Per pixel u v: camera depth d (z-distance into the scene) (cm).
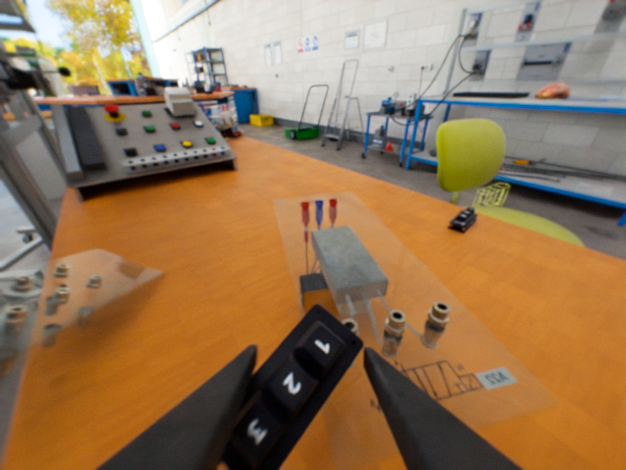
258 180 73.4
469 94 255.2
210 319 30.5
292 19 516.9
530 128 280.9
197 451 5.9
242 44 701.1
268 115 703.6
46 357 26.7
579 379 23.7
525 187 272.7
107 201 62.2
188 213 55.6
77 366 25.7
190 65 1092.7
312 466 18.7
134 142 73.9
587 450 19.2
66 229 50.4
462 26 277.3
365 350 12.0
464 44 280.6
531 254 40.5
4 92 63.6
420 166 345.0
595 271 36.7
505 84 263.5
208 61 812.5
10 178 62.4
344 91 471.3
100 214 56.0
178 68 1244.4
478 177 98.1
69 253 43.1
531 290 33.7
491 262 38.9
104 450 19.8
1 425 89.7
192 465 5.6
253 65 691.6
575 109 197.6
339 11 424.0
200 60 848.1
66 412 22.1
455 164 91.6
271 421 9.2
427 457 6.0
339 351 10.9
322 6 447.9
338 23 433.3
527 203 238.3
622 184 221.2
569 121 255.6
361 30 403.6
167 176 78.1
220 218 53.2
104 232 49.1
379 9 370.1
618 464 18.5
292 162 89.0
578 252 40.7
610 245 177.3
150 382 24.2
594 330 28.2
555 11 239.4
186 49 1067.1
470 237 45.1
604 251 171.4
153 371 25.1
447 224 49.3
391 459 19.0
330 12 438.8
